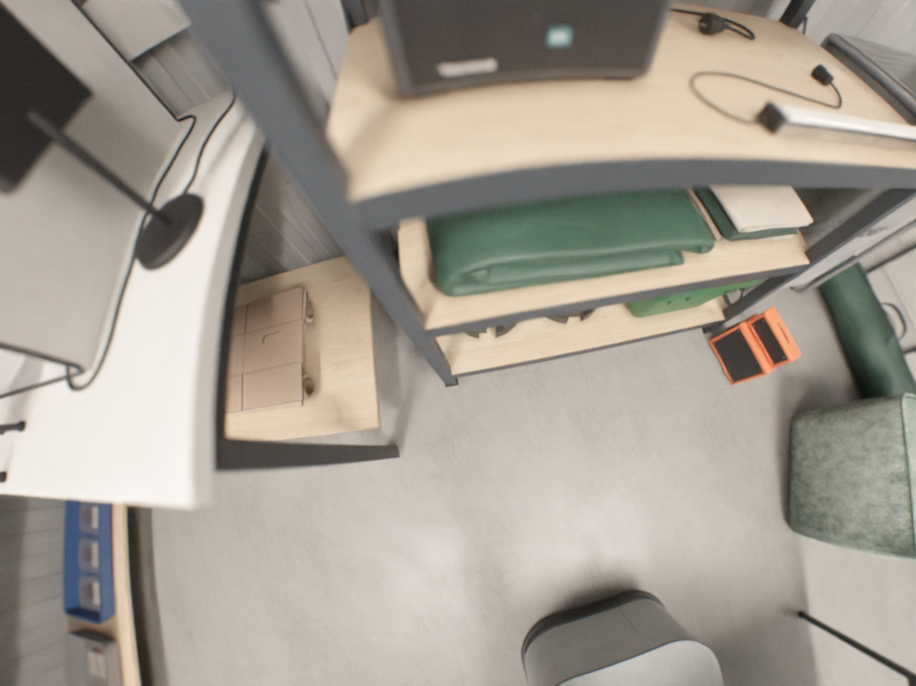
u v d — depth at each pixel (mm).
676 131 251
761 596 680
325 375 891
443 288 523
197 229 313
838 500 565
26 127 130
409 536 871
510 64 250
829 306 947
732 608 684
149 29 307
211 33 100
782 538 733
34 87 129
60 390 259
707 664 443
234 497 932
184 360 254
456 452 948
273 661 726
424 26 205
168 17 305
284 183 782
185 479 215
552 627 697
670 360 983
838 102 280
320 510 909
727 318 868
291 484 941
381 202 253
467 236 500
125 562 712
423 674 712
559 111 266
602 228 501
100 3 241
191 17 89
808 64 320
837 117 229
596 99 271
